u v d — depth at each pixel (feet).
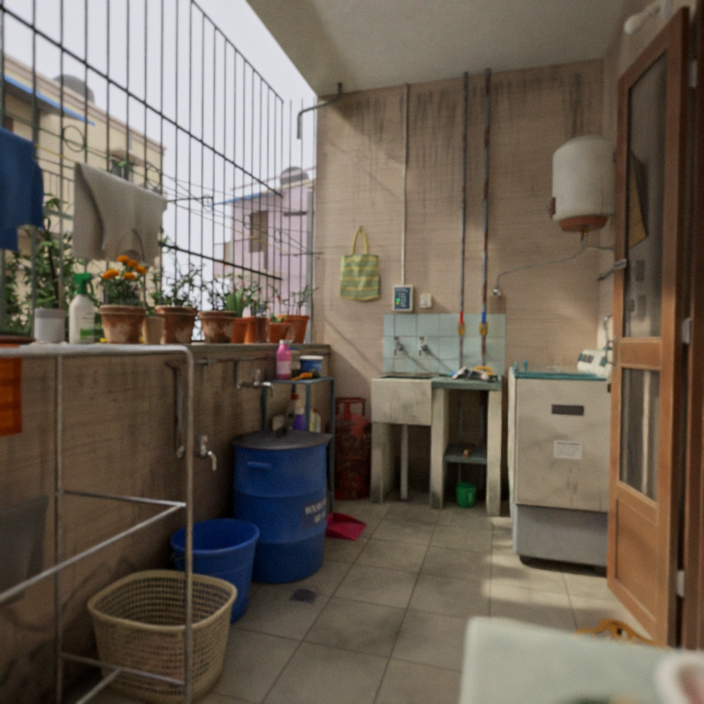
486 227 10.319
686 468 5.128
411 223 10.952
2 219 4.541
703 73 4.978
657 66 5.586
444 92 10.712
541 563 7.388
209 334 7.453
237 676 4.829
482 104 10.495
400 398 9.741
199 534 6.310
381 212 11.137
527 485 7.108
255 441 6.858
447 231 10.736
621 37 8.364
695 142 5.040
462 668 4.988
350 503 10.010
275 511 6.587
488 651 1.082
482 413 10.389
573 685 0.978
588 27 8.899
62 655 4.283
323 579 6.811
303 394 10.077
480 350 10.566
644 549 5.702
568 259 9.223
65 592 4.572
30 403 4.198
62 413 4.508
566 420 6.951
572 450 6.933
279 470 6.590
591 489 6.873
